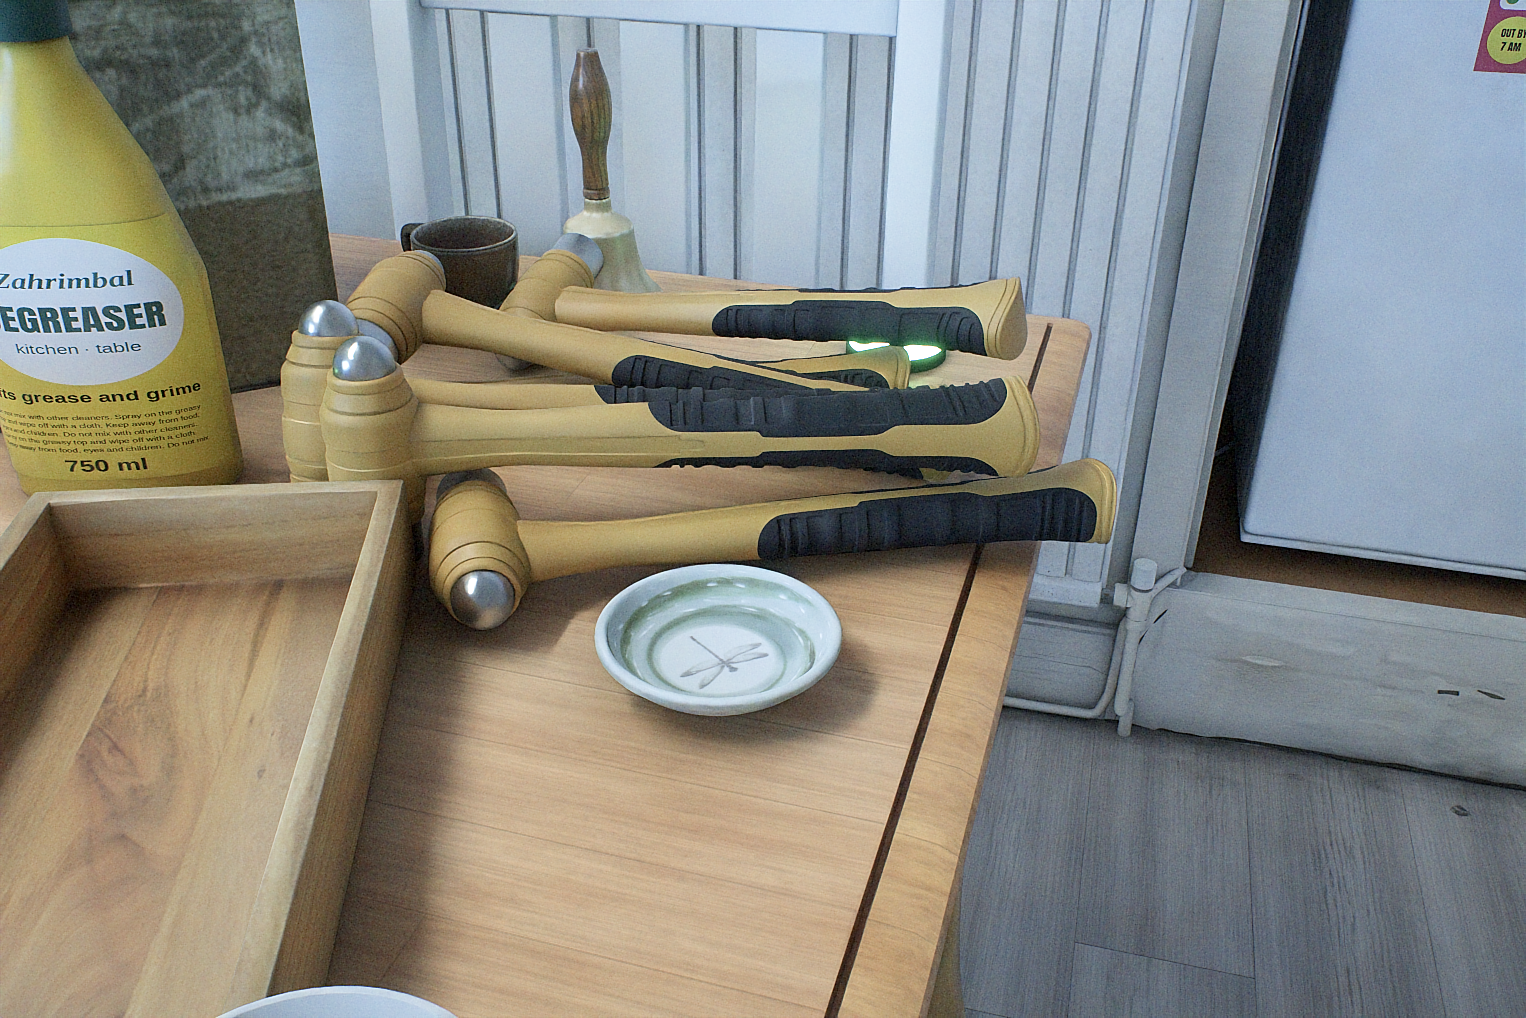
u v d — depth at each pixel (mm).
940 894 462
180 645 550
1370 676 1617
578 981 421
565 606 597
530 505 672
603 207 867
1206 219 1425
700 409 599
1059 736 1710
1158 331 1503
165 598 580
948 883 467
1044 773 1649
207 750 495
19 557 536
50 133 586
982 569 632
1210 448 1591
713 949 432
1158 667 1680
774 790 496
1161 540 1612
